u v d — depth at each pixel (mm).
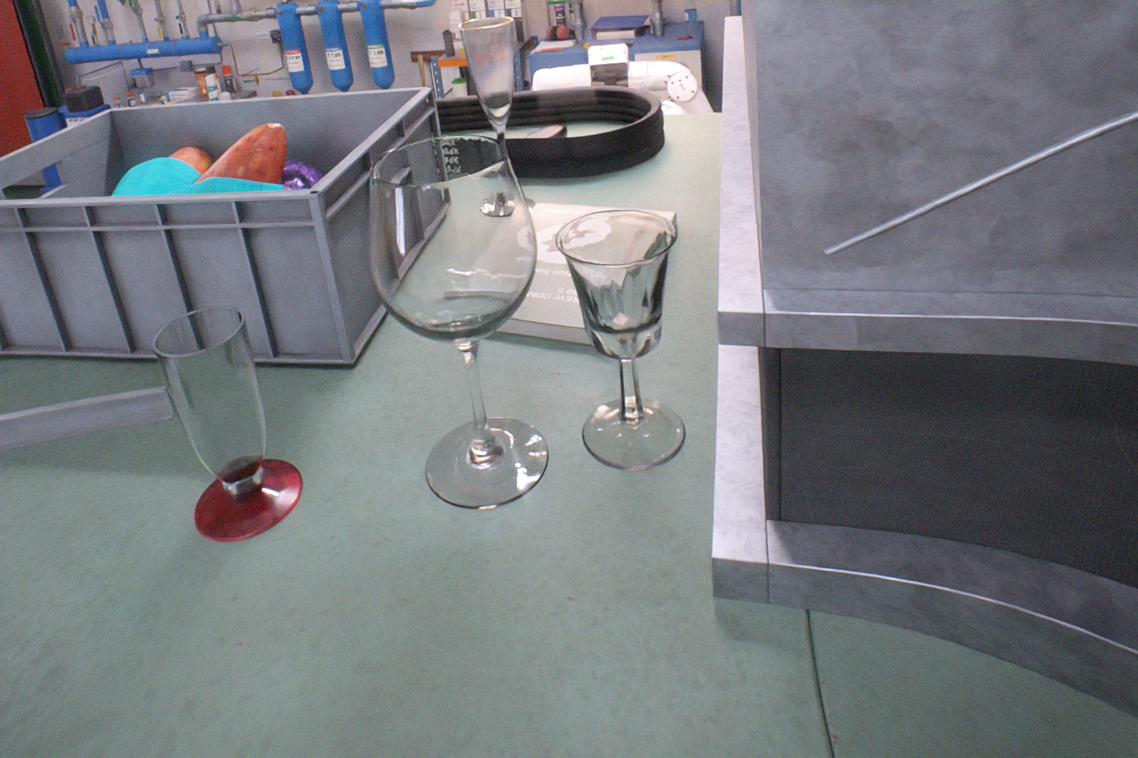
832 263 367
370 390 632
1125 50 306
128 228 655
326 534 489
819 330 356
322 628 423
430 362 660
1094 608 369
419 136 873
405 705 378
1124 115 314
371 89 5138
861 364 379
